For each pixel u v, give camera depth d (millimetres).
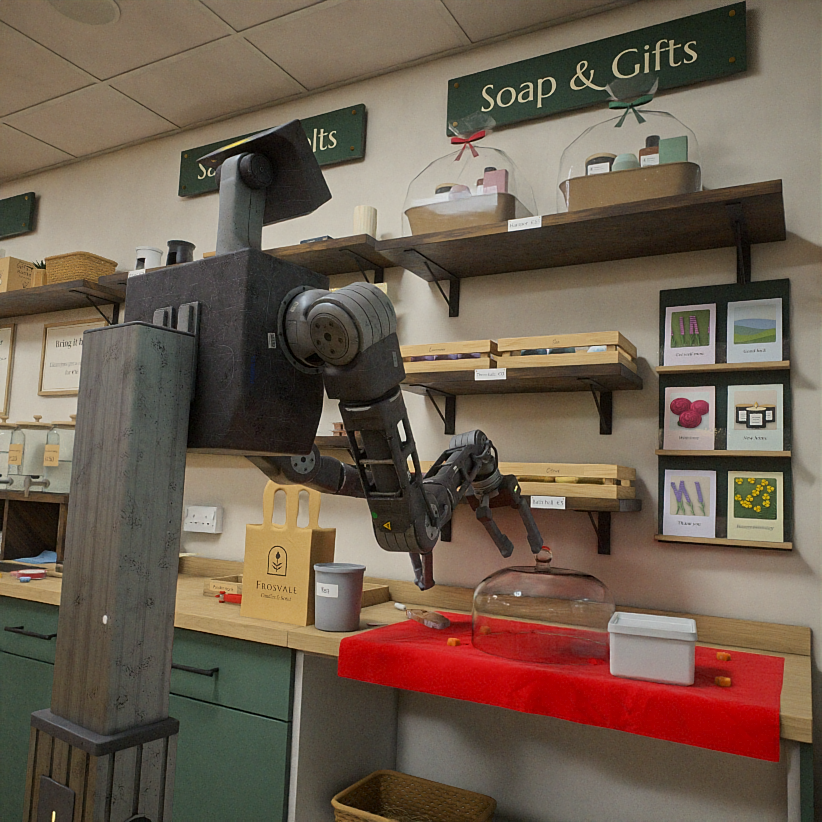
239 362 933
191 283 1013
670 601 1692
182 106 2527
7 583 2088
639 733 1201
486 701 1338
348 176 2294
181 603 1863
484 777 1831
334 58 2204
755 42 1733
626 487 1646
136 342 896
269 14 2008
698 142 1774
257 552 1733
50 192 3068
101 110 2577
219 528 2384
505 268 1946
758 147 1705
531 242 1734
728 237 1648
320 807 1651
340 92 2347
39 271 2801
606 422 1804
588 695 1248
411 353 1849
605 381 1667
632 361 1795
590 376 1604
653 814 1630
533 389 1846
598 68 1884
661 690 1205
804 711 1127
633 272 1818
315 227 2338
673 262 1772
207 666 1711
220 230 1092
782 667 1416
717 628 1623
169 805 900
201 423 967
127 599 876
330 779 1687
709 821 1574
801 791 1105
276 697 1604
